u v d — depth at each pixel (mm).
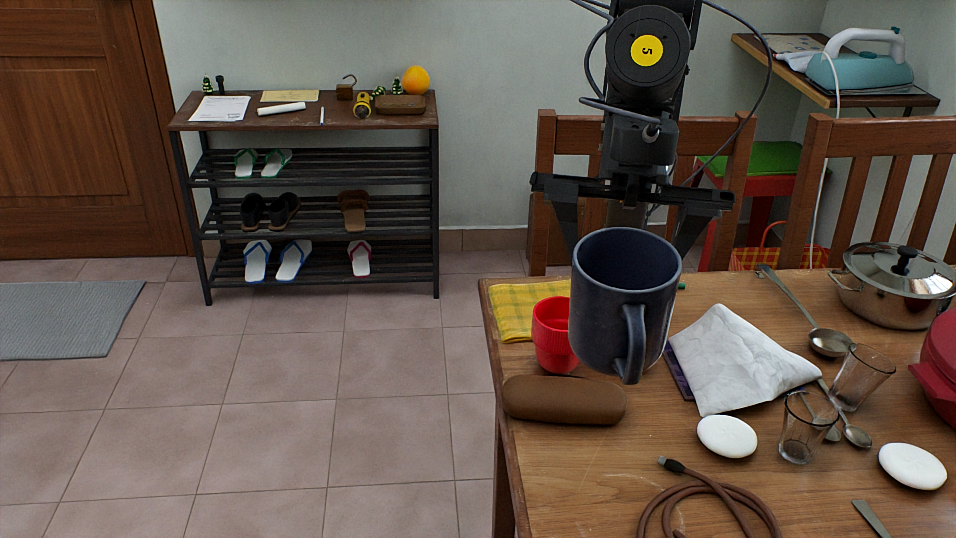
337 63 2296
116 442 1875
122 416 1953
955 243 1550
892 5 2021
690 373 986
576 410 903
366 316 2353
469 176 2547
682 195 623
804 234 1474
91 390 2035
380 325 2315
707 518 807
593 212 1458
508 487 1367
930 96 1864
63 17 2158
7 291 2404
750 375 947
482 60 2331
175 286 2469
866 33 1810
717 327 998
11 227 2505
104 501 1720
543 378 936
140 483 1767
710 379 960
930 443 912
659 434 913
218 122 2076
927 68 1892
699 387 962
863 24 2150
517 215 2649
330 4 2199
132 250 2593
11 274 2506
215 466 1816
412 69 2244
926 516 818
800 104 2502
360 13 2220
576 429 916
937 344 938
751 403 931
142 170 2434
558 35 2310
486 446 1894
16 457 1827
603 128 631
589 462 871
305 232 2300
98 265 2566
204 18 2189
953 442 915
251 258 2473
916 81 1934
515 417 922
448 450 1879
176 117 2099
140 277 2510
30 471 1791
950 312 990
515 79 2374
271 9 2192
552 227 2538
